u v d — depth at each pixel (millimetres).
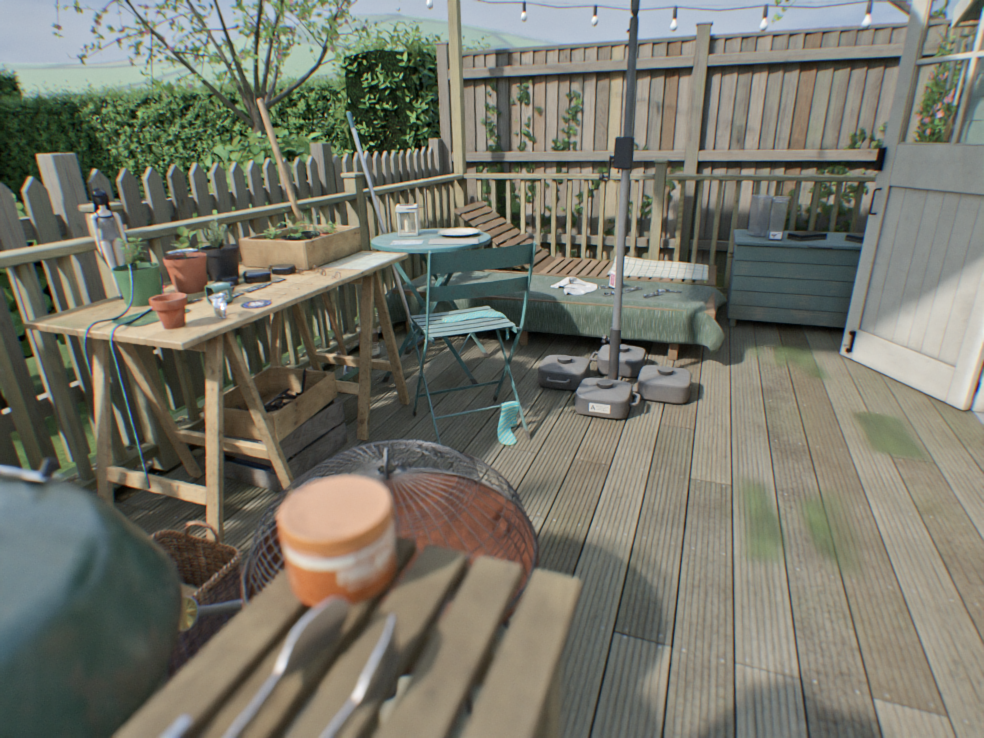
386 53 4864
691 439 2412
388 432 2522
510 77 4536
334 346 3220
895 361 2903
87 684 514
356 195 3250
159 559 679
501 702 434
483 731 413
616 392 2605
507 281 2185
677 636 1476
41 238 2046
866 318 3069
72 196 2113
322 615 475
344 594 518
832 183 4028
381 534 525
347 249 2453
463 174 4565
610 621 1526
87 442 2285
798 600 1582
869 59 3735
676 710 1290
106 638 544
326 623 480
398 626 503
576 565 1749
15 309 2482
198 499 1731
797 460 2248
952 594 1589
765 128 4064
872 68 3743
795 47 3842
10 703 465
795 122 3991
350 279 2127
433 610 522
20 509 582
